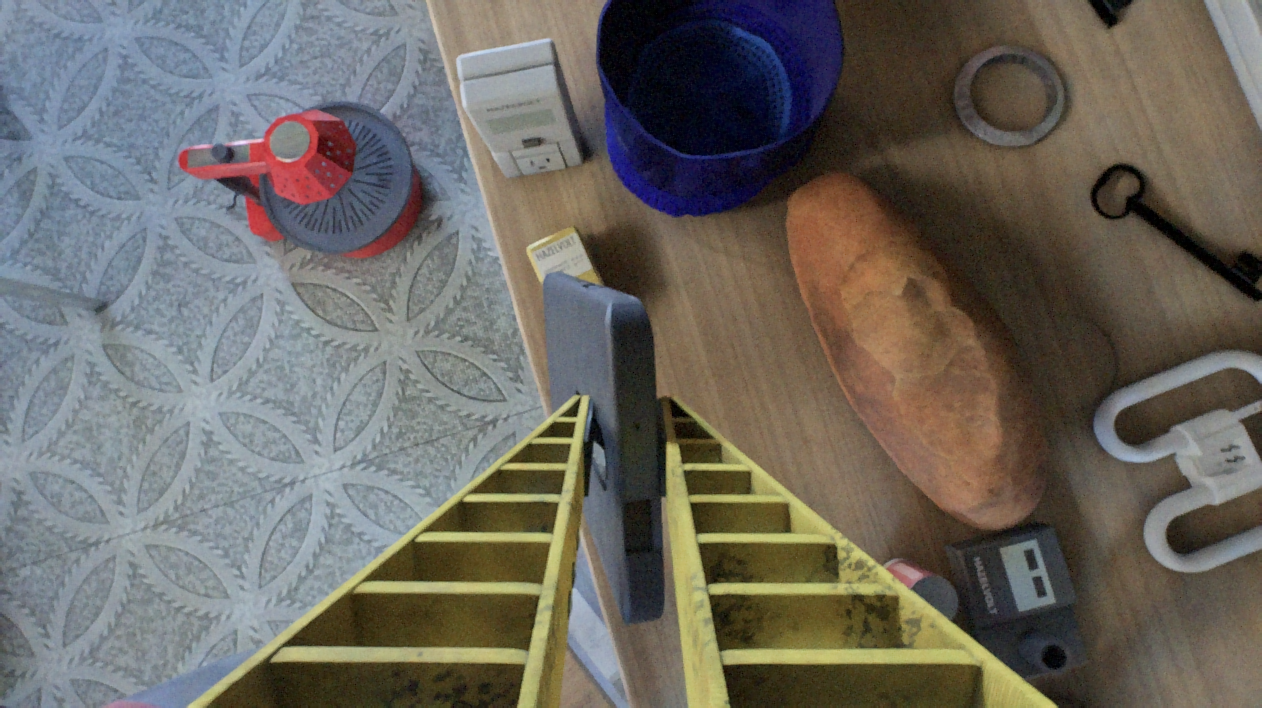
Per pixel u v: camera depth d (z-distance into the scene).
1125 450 0.457
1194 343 0.478
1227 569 0.462
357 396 1.399
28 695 1.384
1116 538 0.469
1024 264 0.491
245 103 1.479
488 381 1.384
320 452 1.393
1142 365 0.479
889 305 0.428
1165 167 0.491
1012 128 0.501
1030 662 0.444
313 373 1.410
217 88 1.487
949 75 0.508
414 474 1.376
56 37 1.526
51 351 1.453
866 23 0.516
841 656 0.075
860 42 0.515
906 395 0.429
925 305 0.424
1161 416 0.475
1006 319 0.488
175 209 1.466
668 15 0.489
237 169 1.202
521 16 0.535
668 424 0.147
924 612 0.083
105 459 1.422
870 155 0.506
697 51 0.511
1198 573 0.463
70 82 1.513
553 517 0.113
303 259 1.436
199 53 1.499
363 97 1.462
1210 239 0.484
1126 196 0.486
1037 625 0.454
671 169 0.448
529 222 0.518
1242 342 0.476
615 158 0.491
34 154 1.502
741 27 0.492
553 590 0.087
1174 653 0.459
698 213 0.486
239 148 1.193
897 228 0.434
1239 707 0.453
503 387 1.381
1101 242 0.489
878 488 0.483
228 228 1.454
